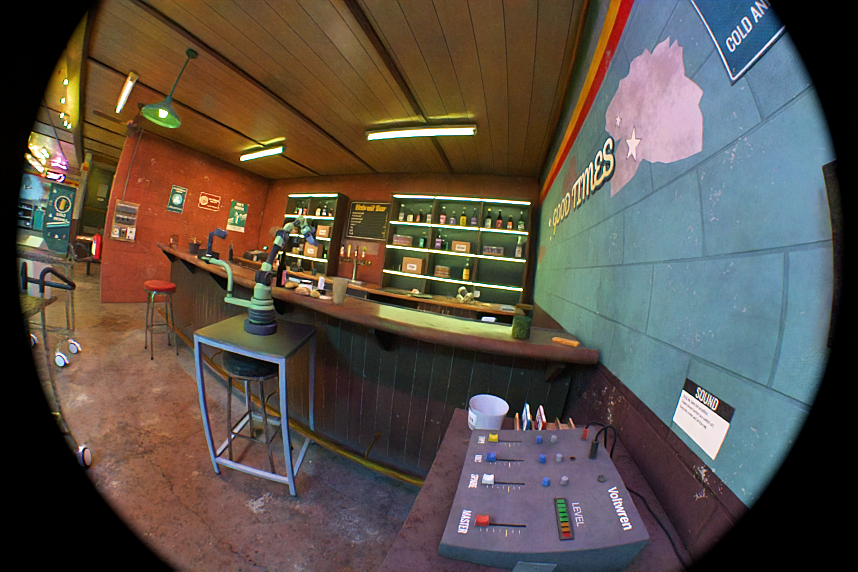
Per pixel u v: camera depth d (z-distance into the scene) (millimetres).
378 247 3841
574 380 971
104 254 1747
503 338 989
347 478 1030
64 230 2014
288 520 635
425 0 973
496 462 389
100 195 4083
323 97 1959
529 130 2160
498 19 1038
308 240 1332
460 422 606
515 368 1065
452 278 3325
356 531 682
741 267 222
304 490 855
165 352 1566
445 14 1059
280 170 4203
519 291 3153
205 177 3365
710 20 185
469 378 1121
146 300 2413
